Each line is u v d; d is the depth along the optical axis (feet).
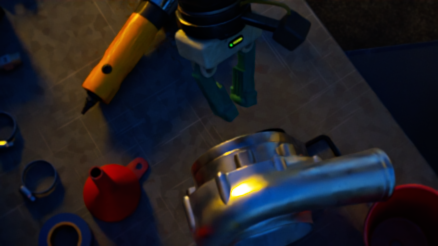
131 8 3.288
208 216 2.525
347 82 3.156
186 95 3.156
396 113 5.209
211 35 2.245
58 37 3.254
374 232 2.936
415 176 3.025
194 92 3.160
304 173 2.478
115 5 3.294
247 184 2.486
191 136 3.100
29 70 3.209
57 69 3.208
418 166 3.037
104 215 2.954
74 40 3.247
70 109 3.150
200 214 2.567
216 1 2.186
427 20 6.306
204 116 3.126
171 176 3.050
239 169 2.519
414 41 6.250
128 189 2.954
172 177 3.049
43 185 3.052
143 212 3.007
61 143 3.105
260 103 3.137
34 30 3.267
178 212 3.004
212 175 2.624
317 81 3.161
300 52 3.203
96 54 3.224
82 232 2.926
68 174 3.064
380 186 2.555
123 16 3.277
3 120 3.143
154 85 3.174
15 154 3.096
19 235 2.991
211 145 3.086
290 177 2.465
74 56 3.224
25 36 3.259
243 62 2.481
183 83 3.173
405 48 5.360
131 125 3.122
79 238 2.919
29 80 3.195
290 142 2.719
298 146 2.784
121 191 2.926
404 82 5.278
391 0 6.371
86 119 3.135
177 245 2.963
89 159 3.081
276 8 3.270
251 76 2.517
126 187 2.948
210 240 2.565
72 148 3.097
